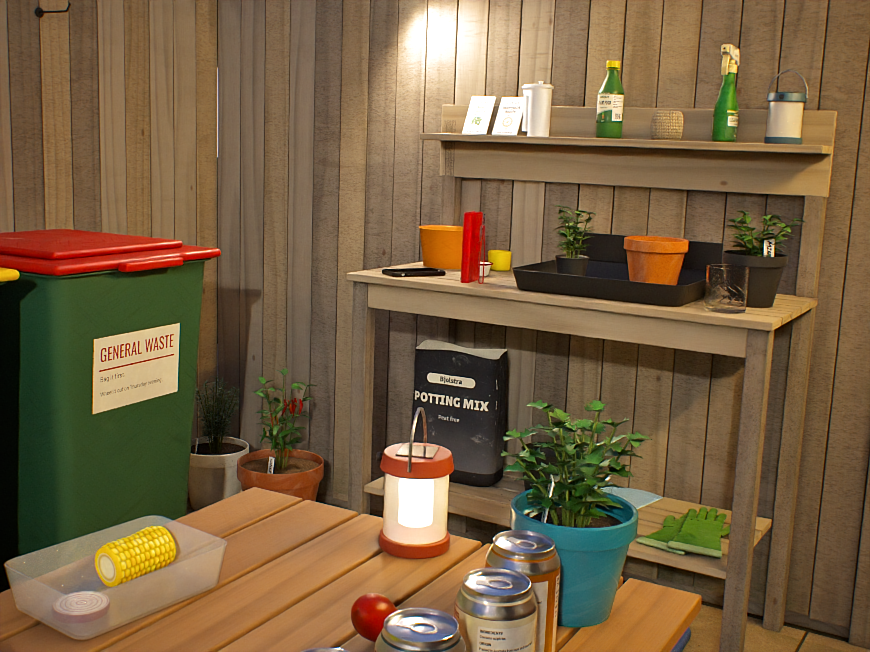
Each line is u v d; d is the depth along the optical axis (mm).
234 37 3367
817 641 2606
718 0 2570
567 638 1036
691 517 2531
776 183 2504
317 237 3301
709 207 2649
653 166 2654
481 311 2483
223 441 3483
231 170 3448
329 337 3329
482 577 848
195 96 3351
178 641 987
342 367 3320
